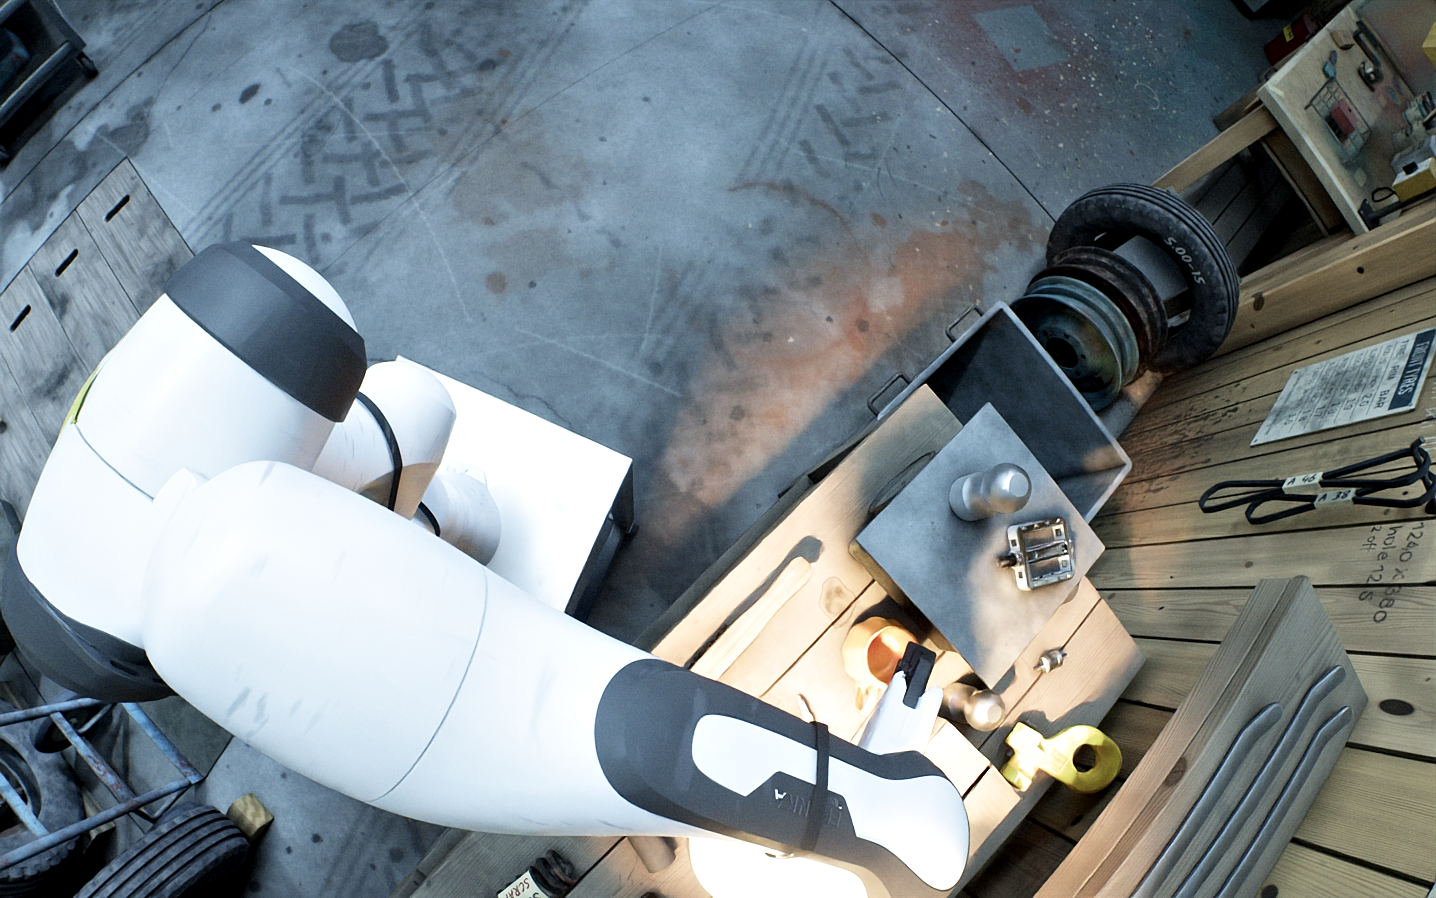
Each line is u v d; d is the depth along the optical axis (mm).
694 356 1794
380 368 498
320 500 193
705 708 262
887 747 522
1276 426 1327
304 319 212
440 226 1626
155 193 1386
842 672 977
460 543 740
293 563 175
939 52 2015
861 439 1152
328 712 184
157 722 1400
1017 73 2093
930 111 1994
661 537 1766
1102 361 1742
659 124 1777
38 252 1269
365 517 206
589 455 899
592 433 1727
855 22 1946
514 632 238
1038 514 865
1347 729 667
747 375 1828
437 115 1616
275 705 175
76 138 1280
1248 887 622
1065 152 2124
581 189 1723
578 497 895
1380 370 1107
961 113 2023
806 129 1886
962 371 1696
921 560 824
